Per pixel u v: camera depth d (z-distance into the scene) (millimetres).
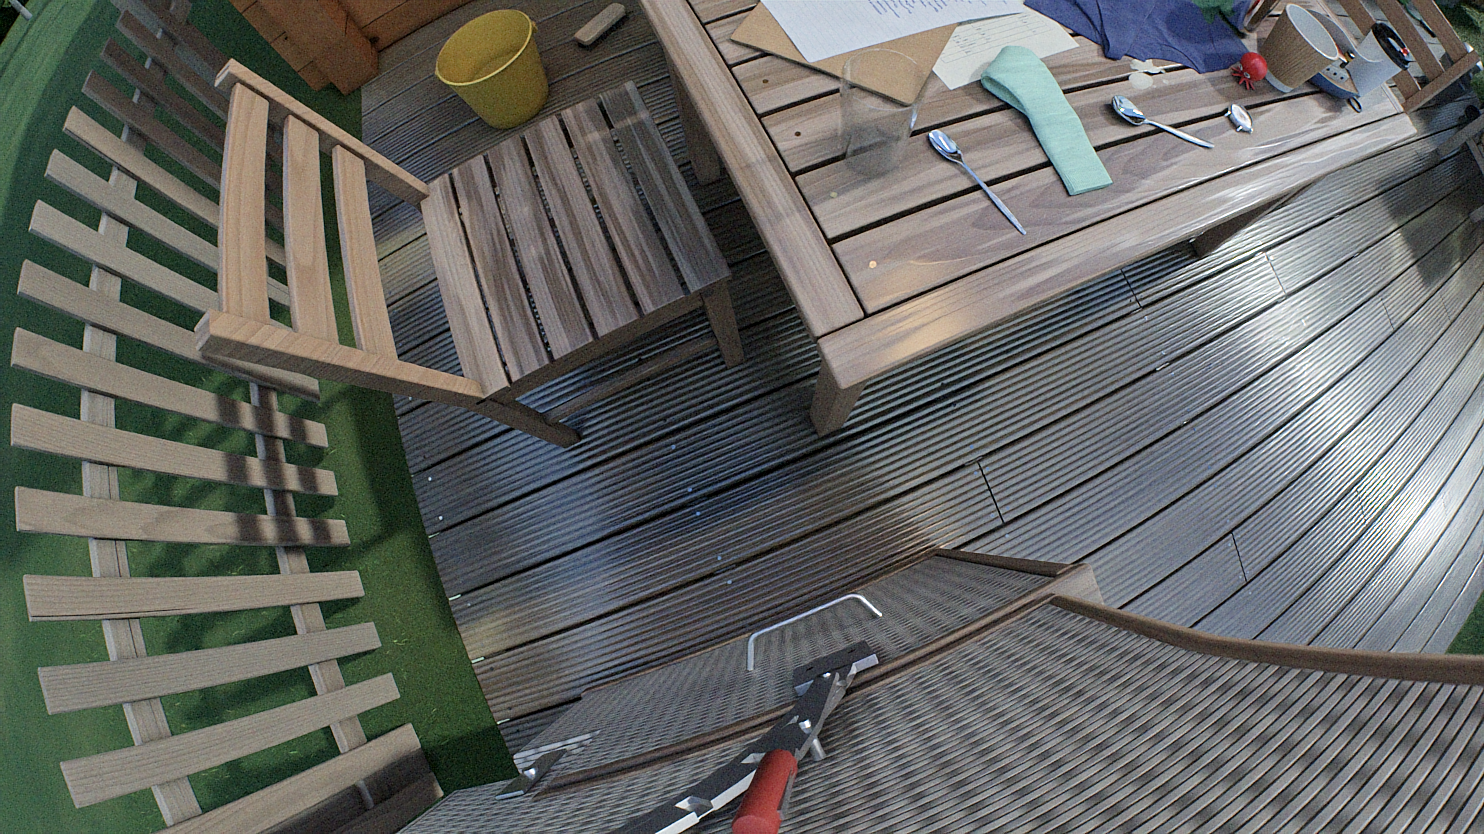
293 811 627
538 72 1280
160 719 466
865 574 1173
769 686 670
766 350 1257
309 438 1122
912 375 1241
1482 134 1101
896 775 332
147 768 389
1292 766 146
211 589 680
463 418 1245
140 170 644
